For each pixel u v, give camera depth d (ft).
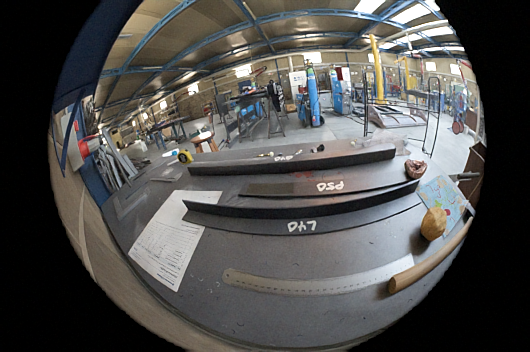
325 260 0.470
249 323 0.198
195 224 0.828
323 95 17.121
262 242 0.661
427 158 0.736
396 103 14.388
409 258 0.214
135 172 2.454
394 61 22.444
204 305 0.268
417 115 7.340
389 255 0.320
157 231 0.725
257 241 0.672
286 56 31.911
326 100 17.334
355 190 0.820
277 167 1.271
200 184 1.348
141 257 0.441
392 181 0.738
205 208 0.890
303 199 0.925
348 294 0.248
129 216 0.835
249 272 0.485
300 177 1.173
